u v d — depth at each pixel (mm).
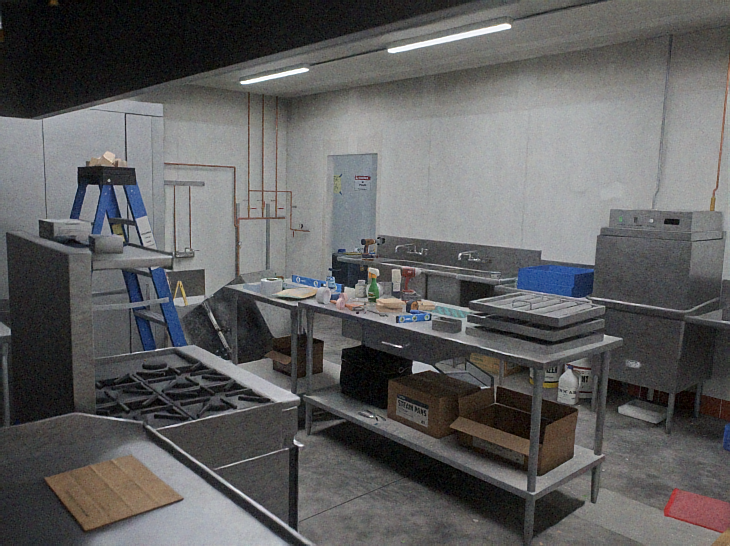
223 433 2011
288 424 2173
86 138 4517
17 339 2293
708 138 4588
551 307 3056
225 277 8157
